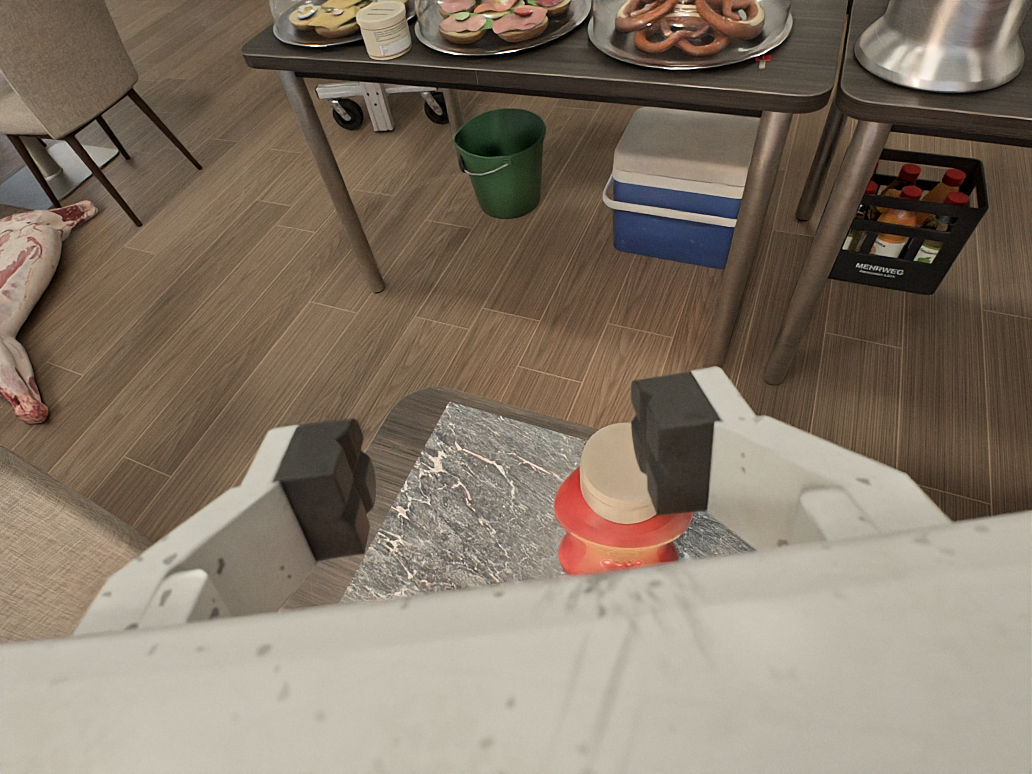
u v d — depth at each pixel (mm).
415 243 1932
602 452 332
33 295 1940
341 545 93
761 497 81
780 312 1562
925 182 1490
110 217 2286
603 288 1699
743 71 903
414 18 1191
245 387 1649
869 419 1340
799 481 73
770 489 78
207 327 1821
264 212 2158
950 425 1304
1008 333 1429
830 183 1849
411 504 529
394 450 567
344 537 92
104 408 1673
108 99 2016
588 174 2037
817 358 1459
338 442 93
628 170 1539
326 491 87
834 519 63
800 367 1449
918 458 1268
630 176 1550
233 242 2071
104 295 1990
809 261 1120
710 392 90
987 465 1237
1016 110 762
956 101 789
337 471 87
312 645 50
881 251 1488
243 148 2468
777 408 1389
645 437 98
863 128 890
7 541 629
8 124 1940
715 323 1344
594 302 1670
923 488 1227
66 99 1890
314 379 1633
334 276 1886
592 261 1772
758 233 1119
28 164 2159
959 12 740
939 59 784
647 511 323
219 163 2420
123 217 2272
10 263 1930
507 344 1618
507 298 1725
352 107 2345
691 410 86
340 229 2032
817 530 63
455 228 1952
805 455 73
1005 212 1677
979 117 771
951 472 1239
